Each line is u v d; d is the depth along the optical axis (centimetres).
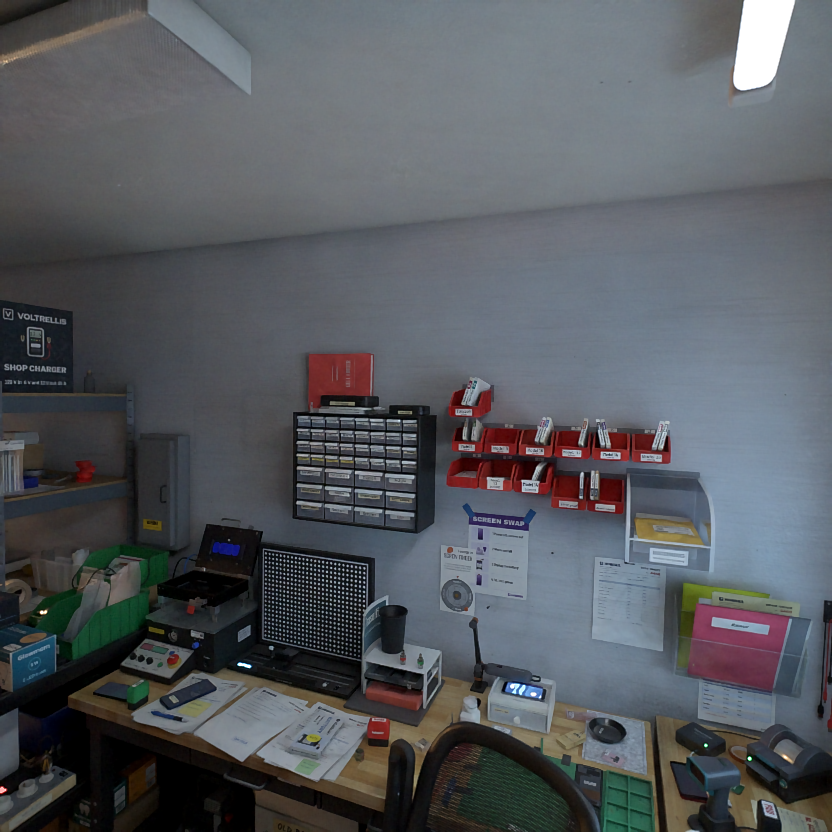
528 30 90.9
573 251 174.6
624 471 171.4
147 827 194.5
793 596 155.7
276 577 204.3
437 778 124.5
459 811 120.0
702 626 152.4
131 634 199.4
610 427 172.4
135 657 190.5
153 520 233.0
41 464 262.7
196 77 93.7
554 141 130.2
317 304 210.6
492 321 185.3
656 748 170.9
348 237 204.5
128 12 79.1
